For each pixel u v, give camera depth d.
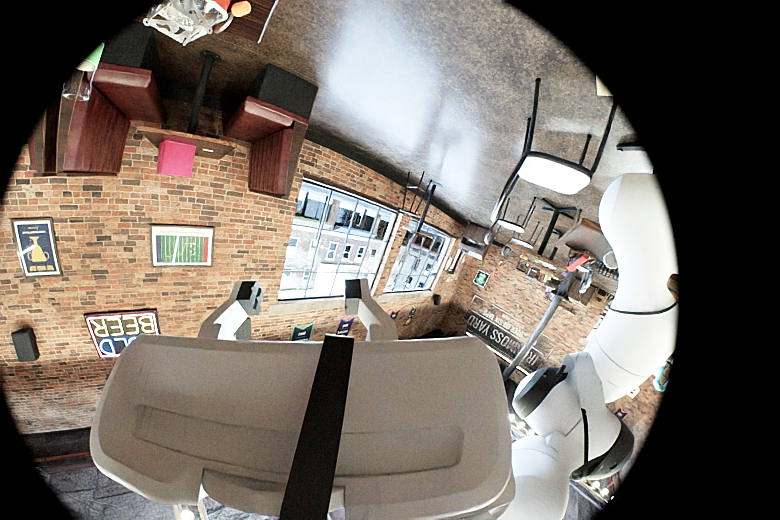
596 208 1.199
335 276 4.486
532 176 0.848
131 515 1.538
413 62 0.789
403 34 0.601
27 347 1.182
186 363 0.082
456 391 0.071
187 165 1.381
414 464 0.059
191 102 1.552
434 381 0.075
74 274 1.573
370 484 0.054
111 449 0.050
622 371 0.140
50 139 0.531
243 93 1.567
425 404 0.070
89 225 1.508
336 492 0.051
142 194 1.761
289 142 1.489
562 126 0.685
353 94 1.345
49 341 1.539
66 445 1.756
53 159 0.617
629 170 0.559
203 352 0.086
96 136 0.819
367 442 0.065
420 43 0.628
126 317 2.184
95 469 1.778
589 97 0.399
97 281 1.801
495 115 0.956
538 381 0.243
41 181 0.955
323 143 2.714
